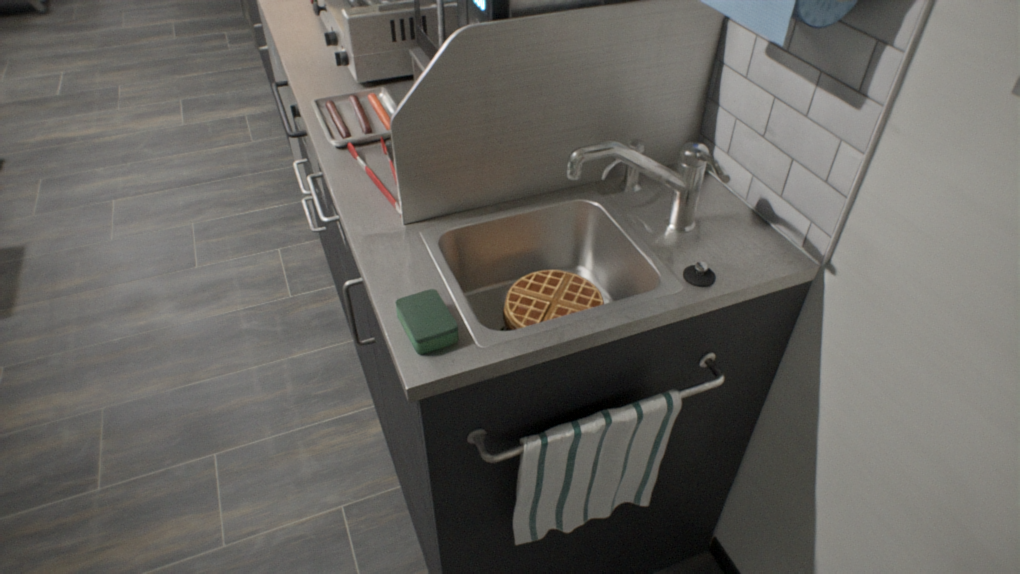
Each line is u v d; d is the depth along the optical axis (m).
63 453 1.948
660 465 1.345
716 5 0.996
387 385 1.363
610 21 1.101
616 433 1.083
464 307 1.032
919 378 1.003
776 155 1.151
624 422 1.061
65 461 1.928
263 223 2.796
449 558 1.247
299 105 1.531
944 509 1.020
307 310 2.407
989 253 0.855
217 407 2.078
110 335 2.304
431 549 1.356
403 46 1.571
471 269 1.250
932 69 0.865
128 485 1.872
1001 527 0.937
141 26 4.408
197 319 2.368
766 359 1.245
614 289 1.249
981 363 0.903
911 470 1.061
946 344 0.946
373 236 1.166
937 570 1.062
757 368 1.253
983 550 0.973
